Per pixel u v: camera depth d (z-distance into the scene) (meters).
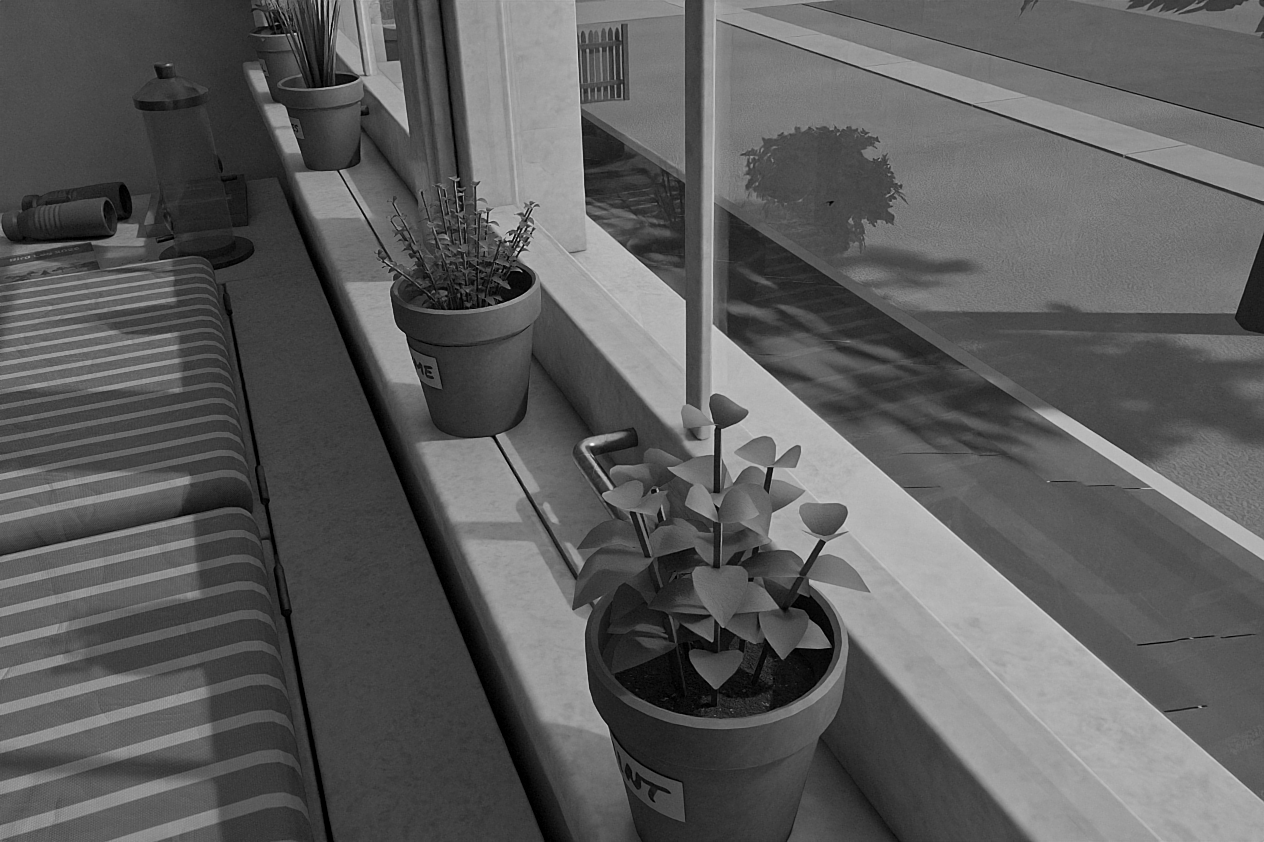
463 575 0.511
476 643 0.845
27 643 0.722
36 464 0.925
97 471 0.912
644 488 0.308
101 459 0.929
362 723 0.719
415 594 0.837
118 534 0.830
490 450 0.589
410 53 0.763
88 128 1.707
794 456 0.319
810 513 0.311
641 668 0.348
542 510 0.537
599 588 0.291
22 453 0.942
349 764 0.688
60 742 0.643
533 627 0.460
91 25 1.646
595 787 0.384
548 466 0.573
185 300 1.234
